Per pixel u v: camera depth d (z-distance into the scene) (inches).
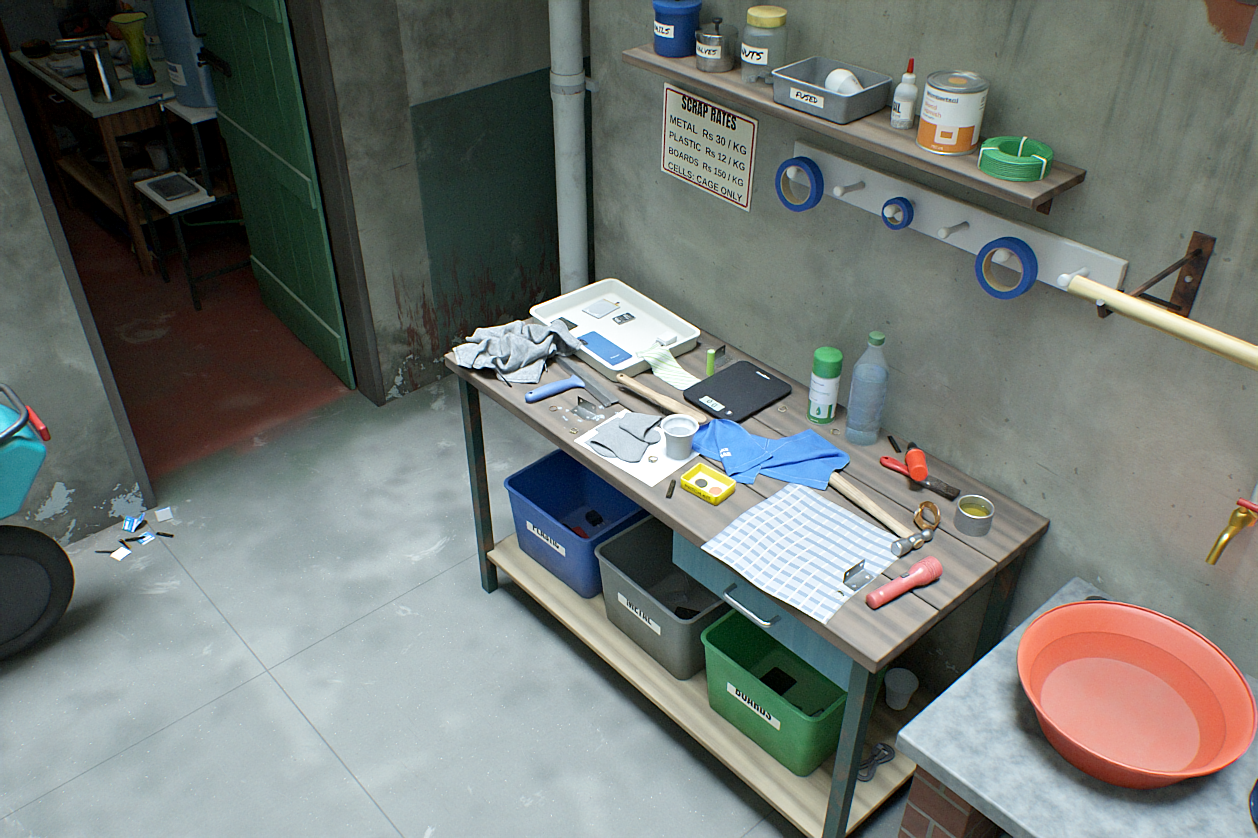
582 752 109.34
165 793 105.76
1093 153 73.30
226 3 140.98
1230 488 75.67
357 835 102.02
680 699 106.67
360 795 105.48
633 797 105.15
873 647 77.52
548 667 118.18
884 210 83.58
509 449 149.07
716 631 101.96
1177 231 71.16
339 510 139.09
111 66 171.01
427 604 125.80
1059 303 79.88
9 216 112.44
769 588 82.18
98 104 172.37
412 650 120.22
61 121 226.79
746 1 90.49
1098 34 69.83
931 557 82.35
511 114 149.34
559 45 105.79
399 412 156.12
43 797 105.47
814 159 90.96
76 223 205.29
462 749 109.70
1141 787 72.04
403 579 129.08
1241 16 63.24
